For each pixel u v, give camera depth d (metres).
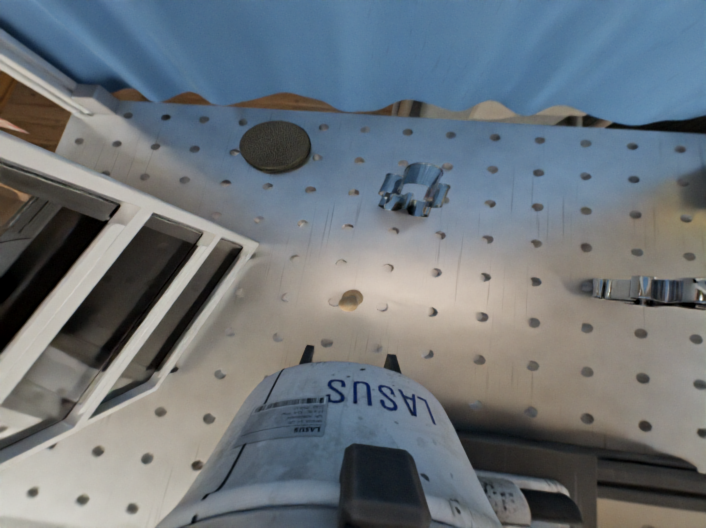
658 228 0.255
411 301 0.251
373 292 0.254
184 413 0.239
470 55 0.224
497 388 0.232
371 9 0.188
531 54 0.231
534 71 0.241
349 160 0.284
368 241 0.264
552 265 0.252
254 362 0.245
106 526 0.223
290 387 0.077
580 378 0.231
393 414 0.067
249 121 0.299
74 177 0.095
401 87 0.276
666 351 0.233
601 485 0.191
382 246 0.263
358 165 0.282
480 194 0.270
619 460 0.207
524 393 0.231
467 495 0.052
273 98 1.232
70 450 0.237
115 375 0.178
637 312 0.240
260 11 0.214
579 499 0.183
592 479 0.185
